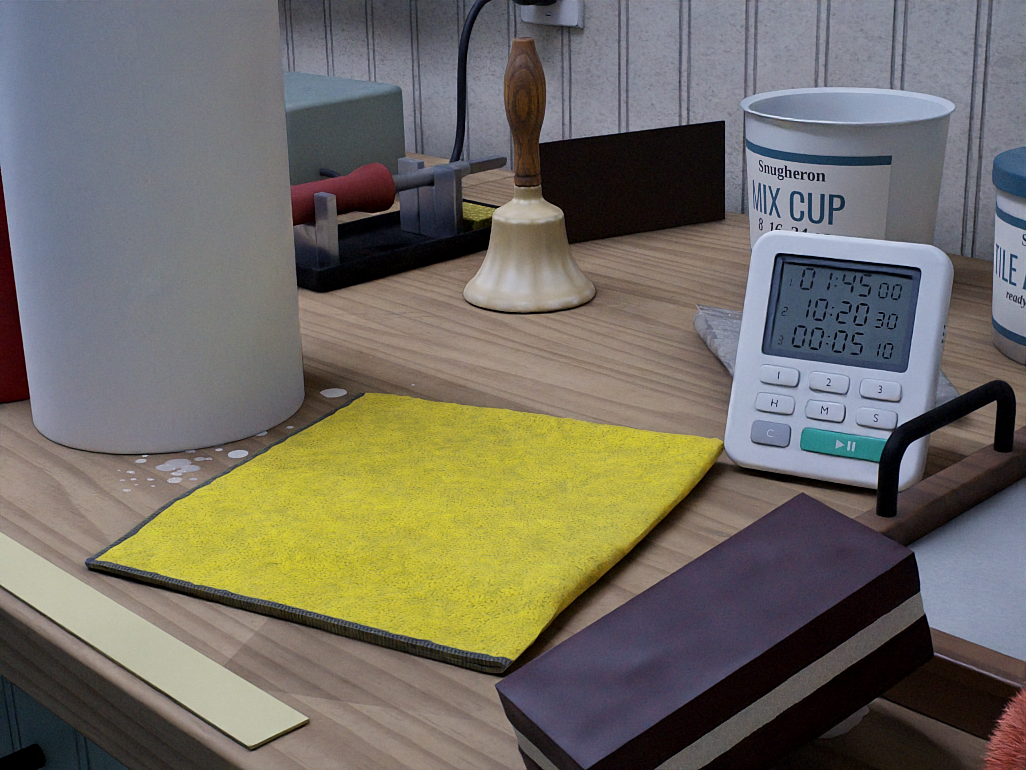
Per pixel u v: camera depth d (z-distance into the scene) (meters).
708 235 1.126
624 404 0.800
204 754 0.514
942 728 0.506
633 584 0.609
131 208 0.710
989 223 1.069
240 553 0.631
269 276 0.759
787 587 0.463
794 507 0.496
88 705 0.570
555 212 0.963
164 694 0.537
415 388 0.830
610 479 0.686
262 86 0.734
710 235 1.126
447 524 0.646
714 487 0.697
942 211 1.093
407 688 0.539
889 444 0.600
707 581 0.476
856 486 0.694
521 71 0.932
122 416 0.743
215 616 0.592
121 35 0.684
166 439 0.748
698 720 0.436
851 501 0.679
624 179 1.115
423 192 1.109
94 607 0.597
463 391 0.824
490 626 0.568
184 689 0.538
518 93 0.935
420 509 0.660
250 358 0.757
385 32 1.470
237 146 0.725
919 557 0.598
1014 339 0.843
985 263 1.039
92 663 0.561
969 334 0.896
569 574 0.592
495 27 1.364
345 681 0.544
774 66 1.164
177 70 0.696
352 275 1.018
